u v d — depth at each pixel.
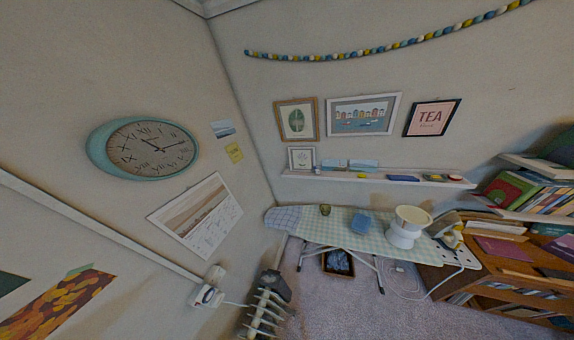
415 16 0.454
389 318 0.983
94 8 0.324
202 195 0.590
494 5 0.407
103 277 0.343
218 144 0.671
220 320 0.703
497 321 0.921
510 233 0.756
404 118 0.639
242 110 0.820
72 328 0.304
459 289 0.819
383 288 1.119
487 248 0.726
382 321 0.974
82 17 0.309
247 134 0.888
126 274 0.382
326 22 0.513
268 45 0.598
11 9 0.242
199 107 0.575
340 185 0.991
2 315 0.240
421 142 0.684
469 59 0.482
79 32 0.306
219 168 0.680
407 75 0.547
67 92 0.294
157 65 0.439
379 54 0.530
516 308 0.841
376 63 0.548
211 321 0.651
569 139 0.489
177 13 0.491
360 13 0.479
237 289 0.823
